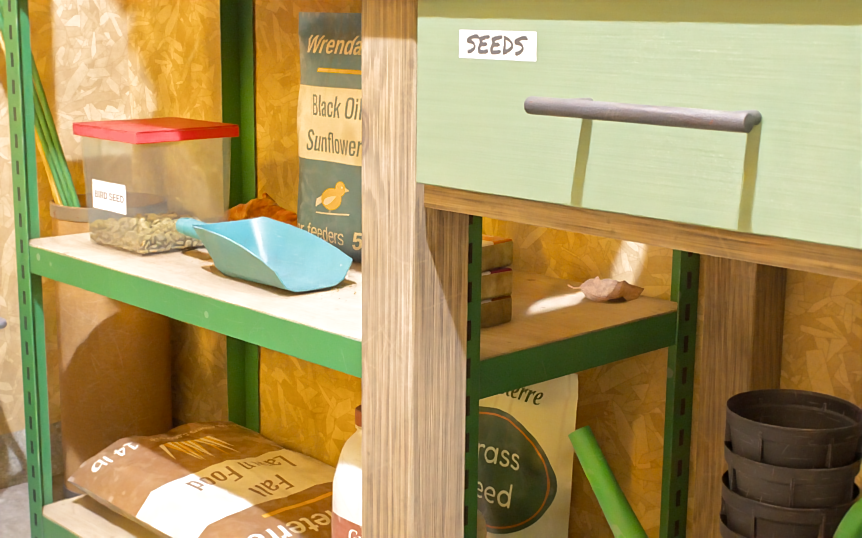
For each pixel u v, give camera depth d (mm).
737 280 1405
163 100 2300
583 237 1641
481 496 1622
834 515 1215
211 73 2183
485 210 985
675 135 829
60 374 2236
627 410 1625
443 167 986
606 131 869
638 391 1609
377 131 1048
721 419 1443
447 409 1090
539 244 1697
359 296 1551
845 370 1400
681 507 1563
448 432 1095
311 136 1794
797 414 1313
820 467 1207
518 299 1544
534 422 1565
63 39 2275
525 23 909
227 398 2273
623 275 1603
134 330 2189
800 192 770
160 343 2236
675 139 830
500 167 944
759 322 1407
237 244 1576
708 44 803
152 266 1715
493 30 931
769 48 773
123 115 2378
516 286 1615
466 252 1077
